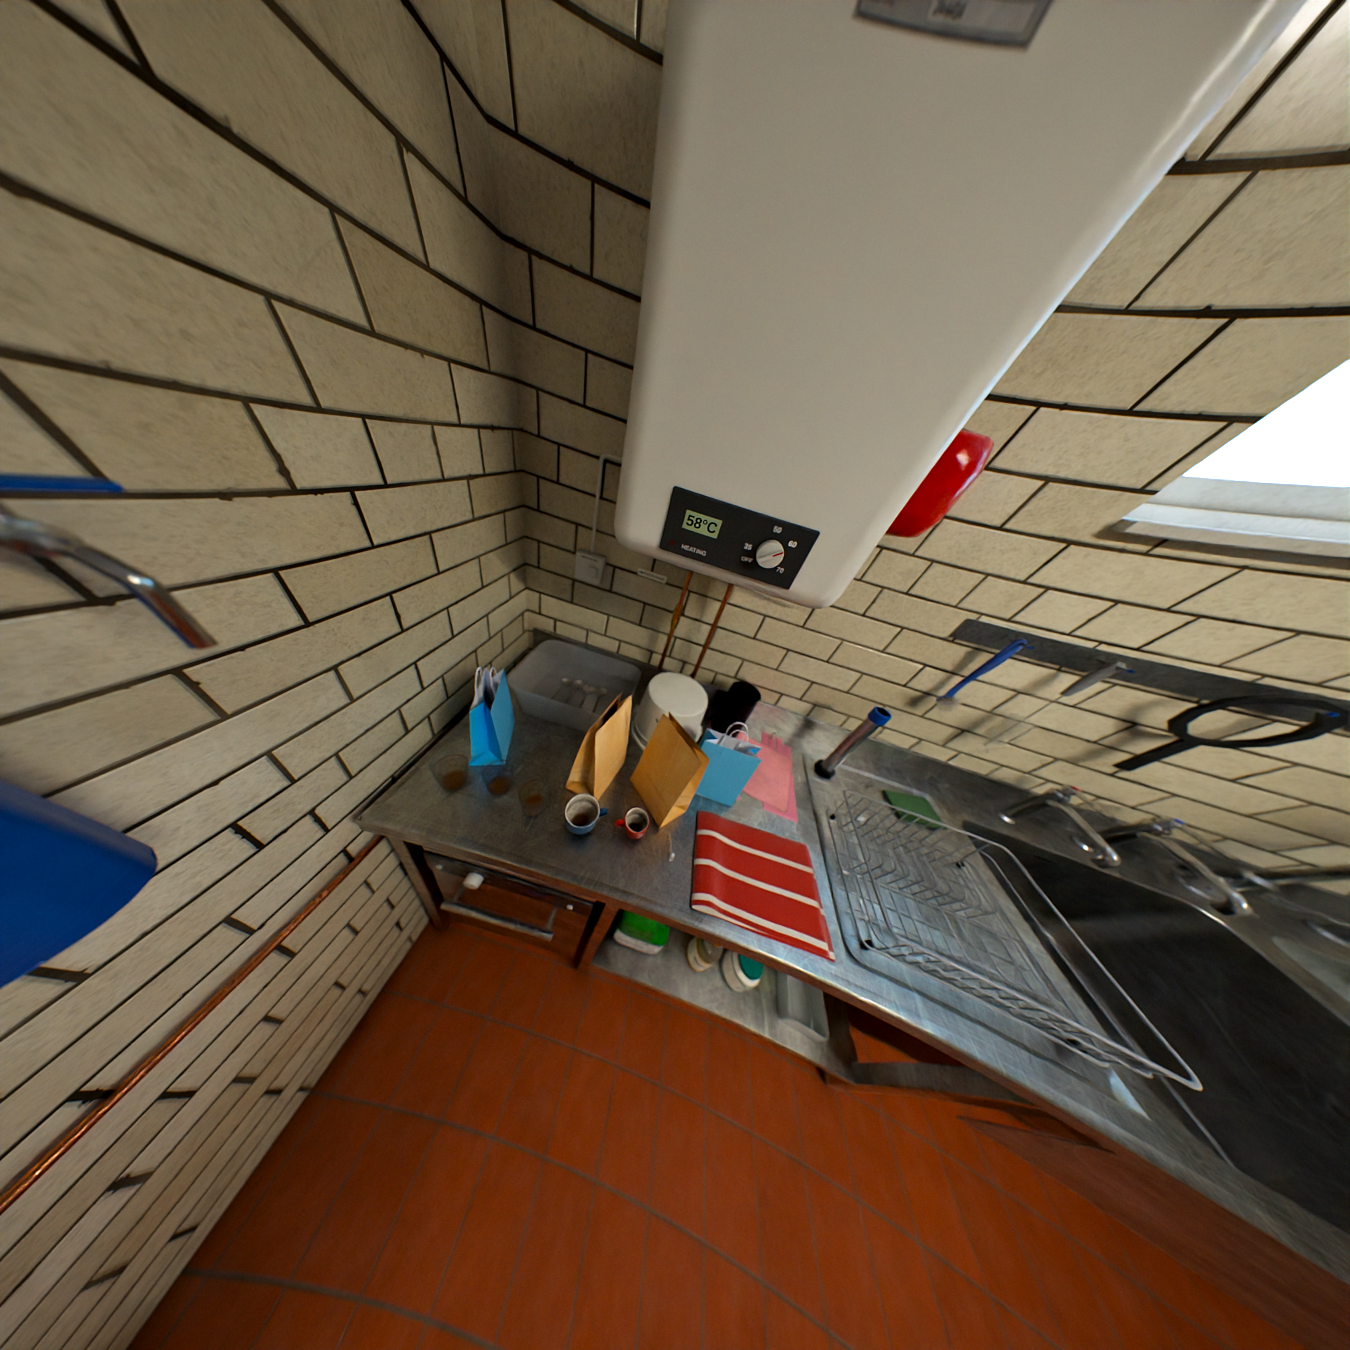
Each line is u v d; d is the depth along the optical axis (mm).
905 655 956
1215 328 598
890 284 365
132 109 352
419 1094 1039
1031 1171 1279
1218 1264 831
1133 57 313
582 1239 969
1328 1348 859
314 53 436
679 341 412
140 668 407
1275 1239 669
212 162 382
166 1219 795
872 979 705
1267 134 533
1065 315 598
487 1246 943
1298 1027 997
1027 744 1050
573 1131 1046
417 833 695
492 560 872
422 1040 1094
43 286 328
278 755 551
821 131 335
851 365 396
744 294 384
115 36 347
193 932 565
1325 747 917
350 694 617
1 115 317
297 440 452
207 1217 895
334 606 542
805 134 337
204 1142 782
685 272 385
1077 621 833
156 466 376
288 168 421
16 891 306
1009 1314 1109
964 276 358
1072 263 354
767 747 1120
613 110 578
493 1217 961
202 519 406
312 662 542
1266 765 963
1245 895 1176
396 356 532
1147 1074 687
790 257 367
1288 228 560
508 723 881
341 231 460
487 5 573
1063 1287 1168
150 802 457
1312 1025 988
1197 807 1066
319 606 524
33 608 353
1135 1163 692
